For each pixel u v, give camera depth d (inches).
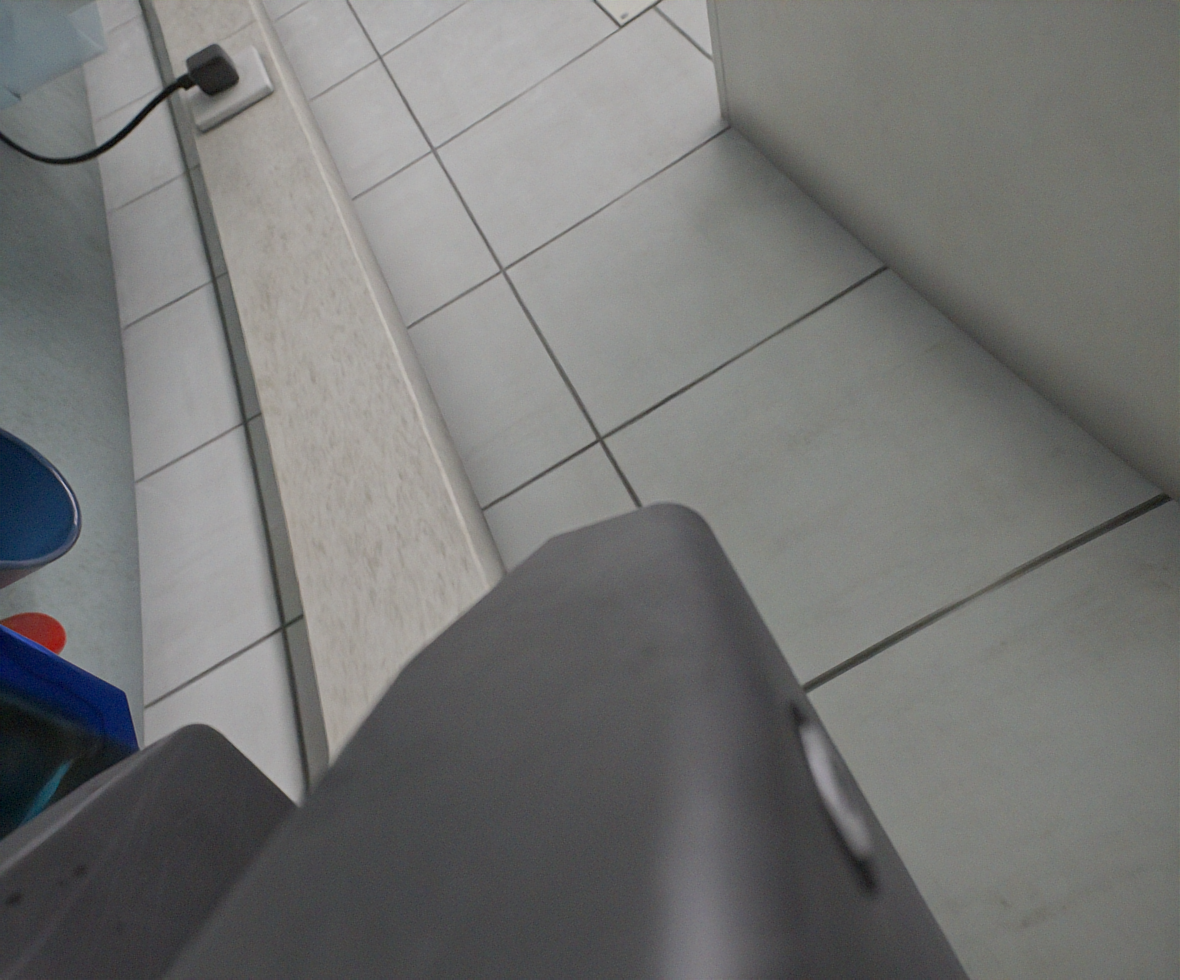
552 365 18.78
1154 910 10.46
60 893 2.39
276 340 19.99
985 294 14.04
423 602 14.34
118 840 2.62
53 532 12.45
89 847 2.53
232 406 22.03
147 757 2.88
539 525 16.48
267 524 19.21
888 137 14.24
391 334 18.88
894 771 11.97
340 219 21.89
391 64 28.96
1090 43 9.60
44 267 24.10
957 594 12.96
